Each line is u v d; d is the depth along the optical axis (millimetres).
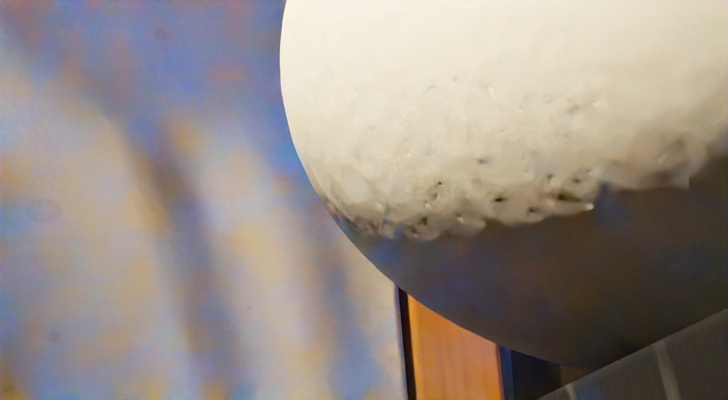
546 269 96
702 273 95
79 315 155
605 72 90
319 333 167
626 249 94
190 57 165
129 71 161
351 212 104
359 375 168
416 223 99
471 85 92
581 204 93
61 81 158
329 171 103
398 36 95
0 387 150
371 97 97
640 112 91
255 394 162
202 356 160
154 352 158
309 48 101
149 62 163
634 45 90
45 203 155
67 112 157
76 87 158
